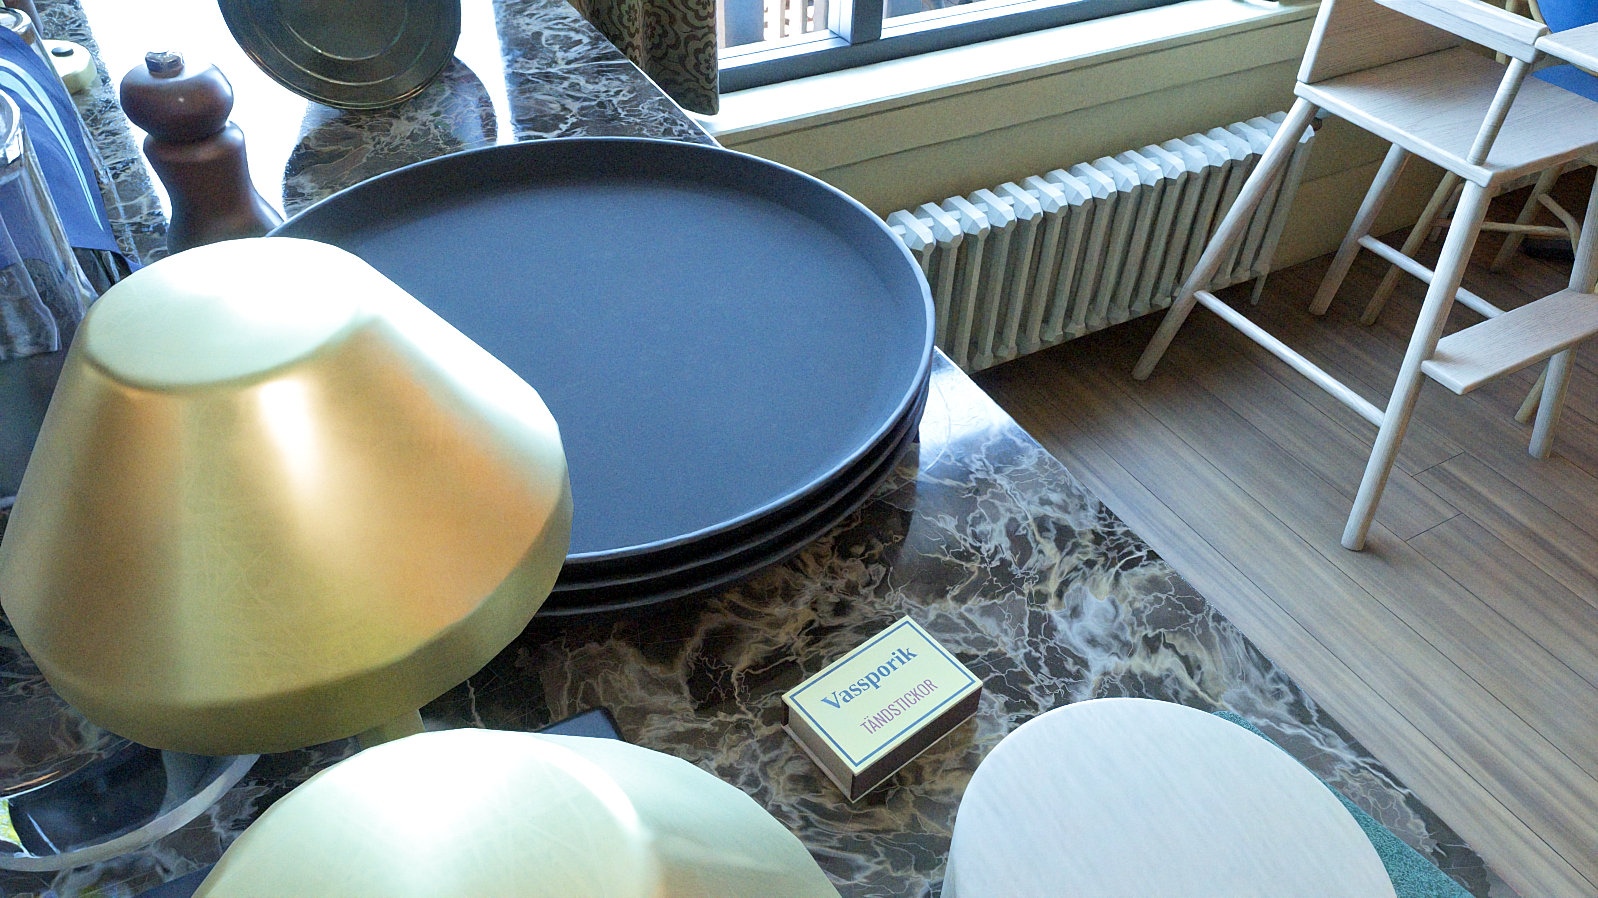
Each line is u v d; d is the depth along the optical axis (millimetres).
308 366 153
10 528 167
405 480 161
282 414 151
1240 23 1850
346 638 156
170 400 147
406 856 97
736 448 433
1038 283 1822
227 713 155
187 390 147
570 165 588
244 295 160
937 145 1694
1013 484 466
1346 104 1586
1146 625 410
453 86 746
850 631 404
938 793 355
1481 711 1509
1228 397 2015
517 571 173
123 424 148
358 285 166
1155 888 196
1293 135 1680
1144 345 2129
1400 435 1632
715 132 1485
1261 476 1856
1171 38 1792
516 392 191
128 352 152
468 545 167
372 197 547
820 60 1628
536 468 182
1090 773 214
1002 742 223
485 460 173
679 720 374
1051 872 199
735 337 489
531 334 487
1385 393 2036
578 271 525
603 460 426
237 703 154
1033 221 1712
